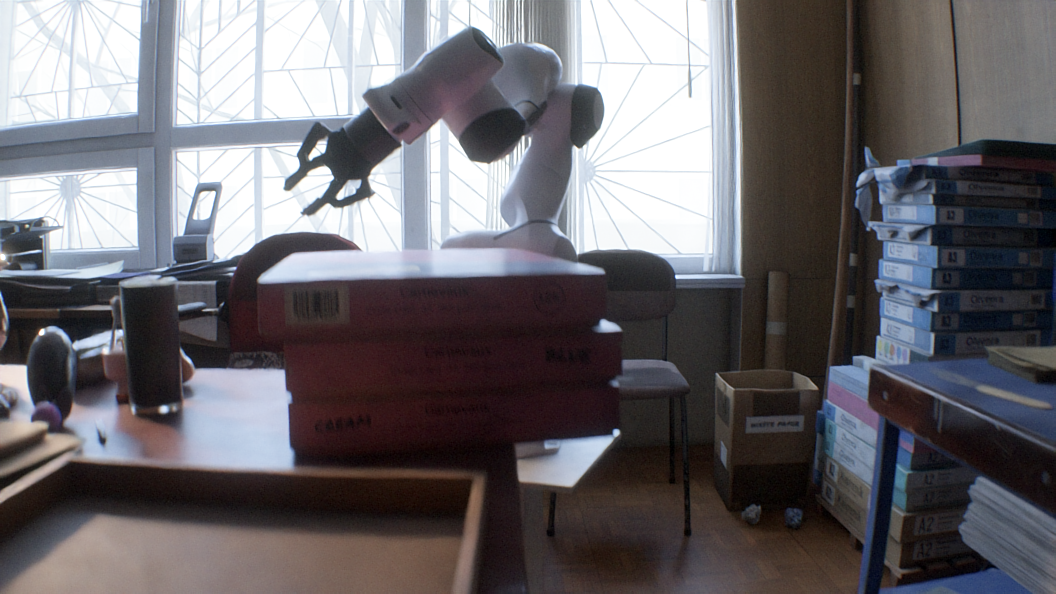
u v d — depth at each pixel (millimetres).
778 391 2531
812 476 2893
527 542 1437
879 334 3023
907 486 1892
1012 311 1826
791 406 2535
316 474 603
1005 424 818
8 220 2740
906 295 1952
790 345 3181
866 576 1206
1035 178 1811
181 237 2751
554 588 2083
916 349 1901
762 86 3071
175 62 3130
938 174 1813
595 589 2070
